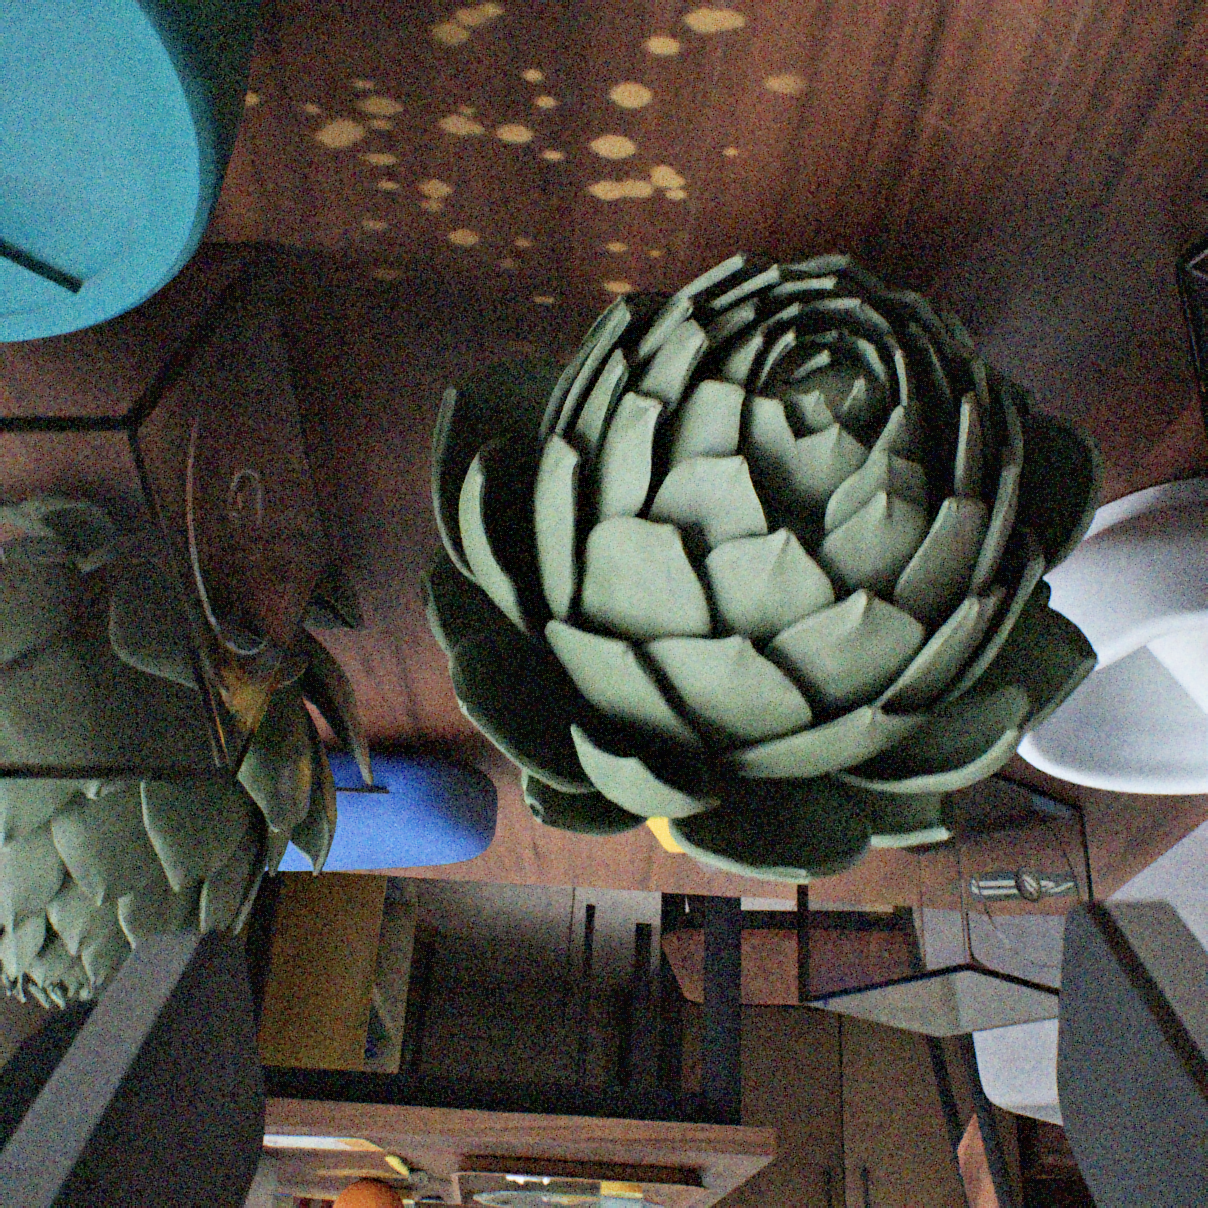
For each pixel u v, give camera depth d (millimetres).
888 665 227
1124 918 104
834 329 212
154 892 319
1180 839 552
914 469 208
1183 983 95
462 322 295
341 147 253
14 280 196
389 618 418
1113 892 616
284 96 243
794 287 223
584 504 237
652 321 247
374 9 226
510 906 3358
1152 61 227
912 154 247
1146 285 274
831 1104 3608
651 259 275
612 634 239
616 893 3217
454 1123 1479
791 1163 3535
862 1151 3557
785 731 234
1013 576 252
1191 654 323
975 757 255
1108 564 317
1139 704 383
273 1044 2355
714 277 236
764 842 268
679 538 211
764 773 247
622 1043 3958
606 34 228
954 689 250
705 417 212
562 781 256
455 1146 1540
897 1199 3506
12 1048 1539
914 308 226
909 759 272
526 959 3811
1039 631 277
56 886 310
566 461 224
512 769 522
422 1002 3600
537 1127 1481
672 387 214
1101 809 527
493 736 244
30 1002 1583
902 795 289
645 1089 1548
